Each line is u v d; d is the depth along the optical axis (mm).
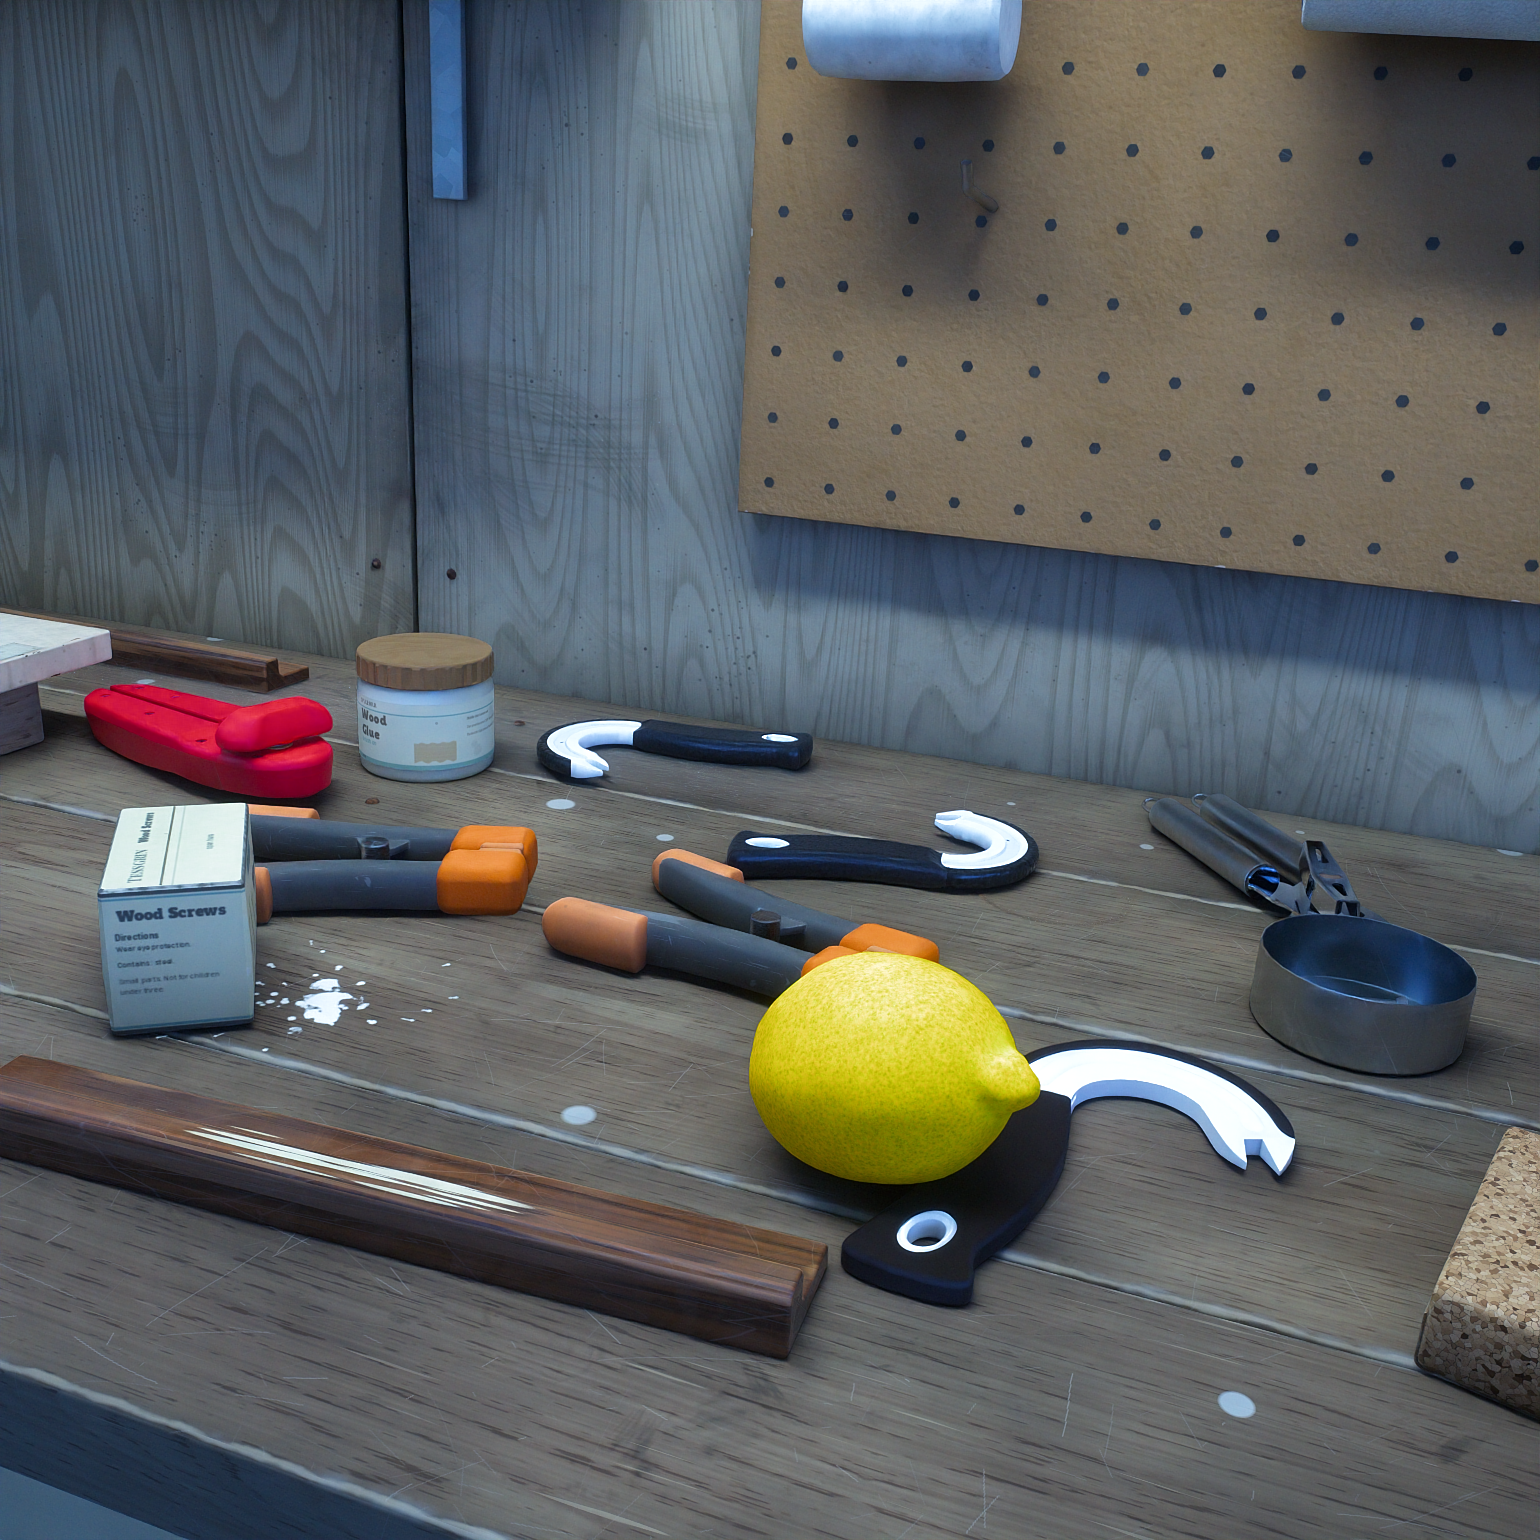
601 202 913
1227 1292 460
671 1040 585
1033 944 685
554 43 894
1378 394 773
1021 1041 600
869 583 926
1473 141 727
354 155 960
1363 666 840
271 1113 505
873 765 914
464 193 933
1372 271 758
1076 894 742
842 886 735
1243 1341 438
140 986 556
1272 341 783
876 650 937
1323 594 836
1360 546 798
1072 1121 546
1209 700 875
